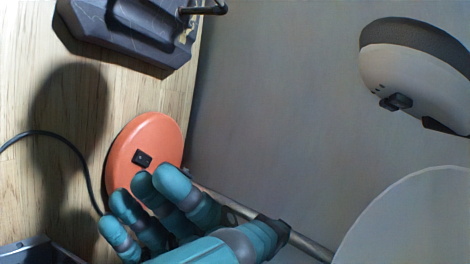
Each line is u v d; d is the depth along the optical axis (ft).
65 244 0.864
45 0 0.439
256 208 0.951
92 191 0.824
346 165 0.579
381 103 0.199
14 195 0.639
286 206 0.829
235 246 0.221
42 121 0.602
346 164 0.578
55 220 0.782
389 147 0.408
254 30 0.718
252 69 0.796
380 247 0.249
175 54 0.722
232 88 0.900
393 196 0.211
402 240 0.204
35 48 0.493
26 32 0.457
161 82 0.831
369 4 0.271
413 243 0.179
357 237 0.286
